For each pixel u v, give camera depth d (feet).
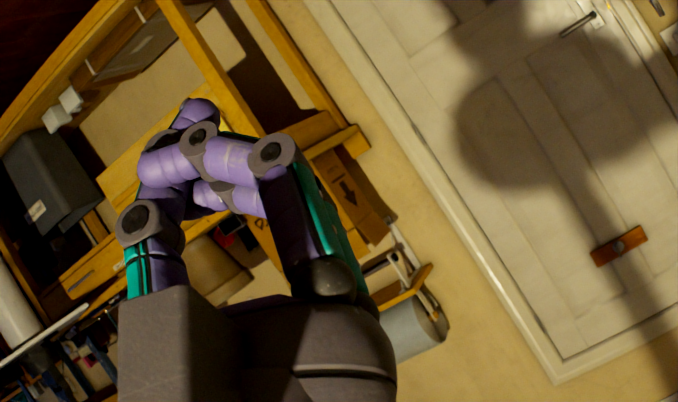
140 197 0.549
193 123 0.585
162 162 0.535
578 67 6.920
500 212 7.630
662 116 6.732
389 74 7.626
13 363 6.036
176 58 8.484
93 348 8.635
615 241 7.220
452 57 7.337
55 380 6.228
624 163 7.022
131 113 8.951
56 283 7.690
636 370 7.563
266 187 0.481
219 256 7.210
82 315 7.506
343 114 7.938
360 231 6.891
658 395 7.543
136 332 0.343
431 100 7.548
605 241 7.307
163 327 0.339
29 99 7.075
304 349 0.391
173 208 0.550
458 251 7.924
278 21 7.737
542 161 7.341
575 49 6.879
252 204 0.553
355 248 6.918
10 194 8.003
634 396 7.654
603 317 7.541
